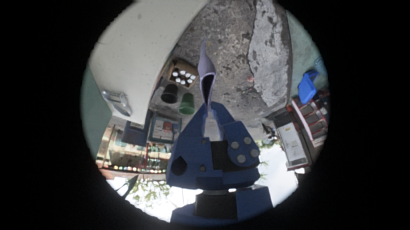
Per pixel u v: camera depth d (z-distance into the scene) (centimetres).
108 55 5.4
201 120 8.4
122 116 20.5
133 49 6.1
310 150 125.5
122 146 367.5
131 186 6.6
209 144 5.4
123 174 301.4
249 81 110.3
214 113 10.2
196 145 5.4
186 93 128.1
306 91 86.1
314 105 108.2
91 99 7.4
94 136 9.2
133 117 21.3
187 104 112.6
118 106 15.0
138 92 12.1
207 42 66.0
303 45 50.3
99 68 6.1
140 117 21.3
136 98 13.4
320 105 135.5
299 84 111.2
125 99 13.0
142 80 10.1
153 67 8.7
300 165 106.9
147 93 12.7
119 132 357.2
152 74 9.6
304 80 92.1
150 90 12.1
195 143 5.5
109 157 267.0
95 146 9.3
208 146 5.2
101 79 7.7
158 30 5.2
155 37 5.7
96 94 8.6
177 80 91.2
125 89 10.9
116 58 6.1
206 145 5.3
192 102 120.3
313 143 94.1
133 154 397.4
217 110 9.5
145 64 8.1
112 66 6.8
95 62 5.2
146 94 12.8
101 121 12.0
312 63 67.2
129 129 111.1
